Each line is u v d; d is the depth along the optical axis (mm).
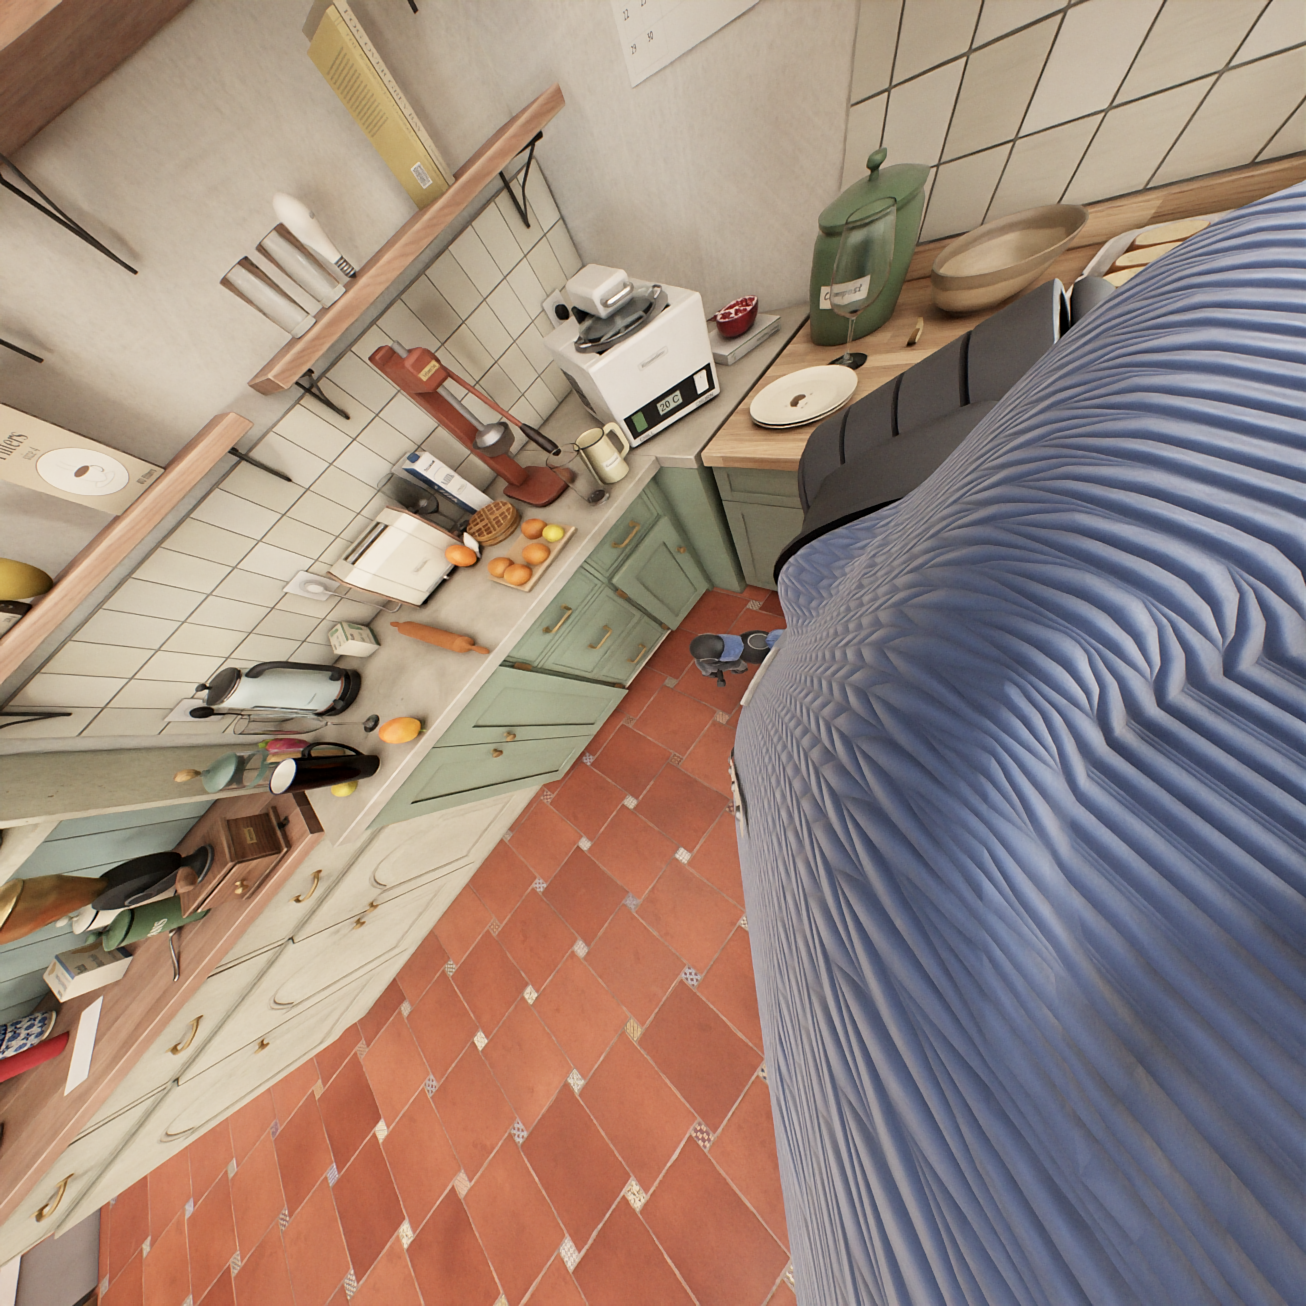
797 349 721
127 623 661
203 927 746
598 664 1171
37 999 870
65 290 478
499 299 821
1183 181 477
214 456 530
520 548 818
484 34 611
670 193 712
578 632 990
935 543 56
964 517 52
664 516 978
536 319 900
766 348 778
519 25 586
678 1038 1021
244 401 638
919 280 662
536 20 573
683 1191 898
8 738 629
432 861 1170
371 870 962
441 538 840
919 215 515
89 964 772
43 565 575
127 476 535
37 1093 743
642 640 1328
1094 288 114
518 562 799
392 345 553
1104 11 397
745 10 488
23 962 810
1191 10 380
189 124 481
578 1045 1110
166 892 818
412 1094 1245
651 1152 949
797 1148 55
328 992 1120
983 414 122
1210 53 395
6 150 400
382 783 705
